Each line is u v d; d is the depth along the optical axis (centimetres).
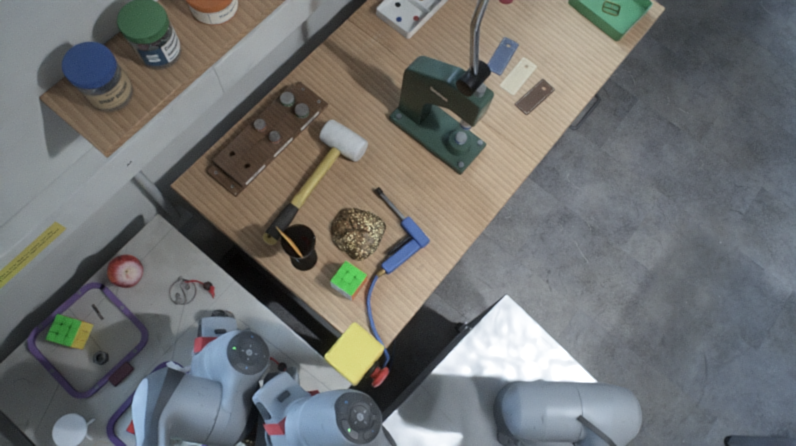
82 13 88.3
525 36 147.7
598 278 219.5
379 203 130.9
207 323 102.1
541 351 144.4
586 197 229.5
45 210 105.5
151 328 124.7
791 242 230.0
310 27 148.0
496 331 145.2
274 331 126.4
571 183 230.9
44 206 105.7
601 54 147.7
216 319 103.4
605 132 239.2
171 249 130.2
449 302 212.5
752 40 259.1
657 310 217.4
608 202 229.5
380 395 200.6
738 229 230.1
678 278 221.9
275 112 132.7
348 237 124.3
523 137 138.8
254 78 142.1
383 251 127.5
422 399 138.8
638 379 208.9
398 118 134.7
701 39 257.2
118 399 119.8
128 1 94.0
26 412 117.8
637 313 216.4
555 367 143.5
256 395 85.7
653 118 242.9
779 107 249.2
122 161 112.6
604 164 234.6
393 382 202.3
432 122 135.7
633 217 228.3
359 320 122.5
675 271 222.7
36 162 101.0
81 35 90.9
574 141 236.8
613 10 151.7
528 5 150.7
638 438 202.6
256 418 91.6
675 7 261.6
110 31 95.1
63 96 92.1
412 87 123.1
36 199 106.0
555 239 223.1
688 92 248.1
